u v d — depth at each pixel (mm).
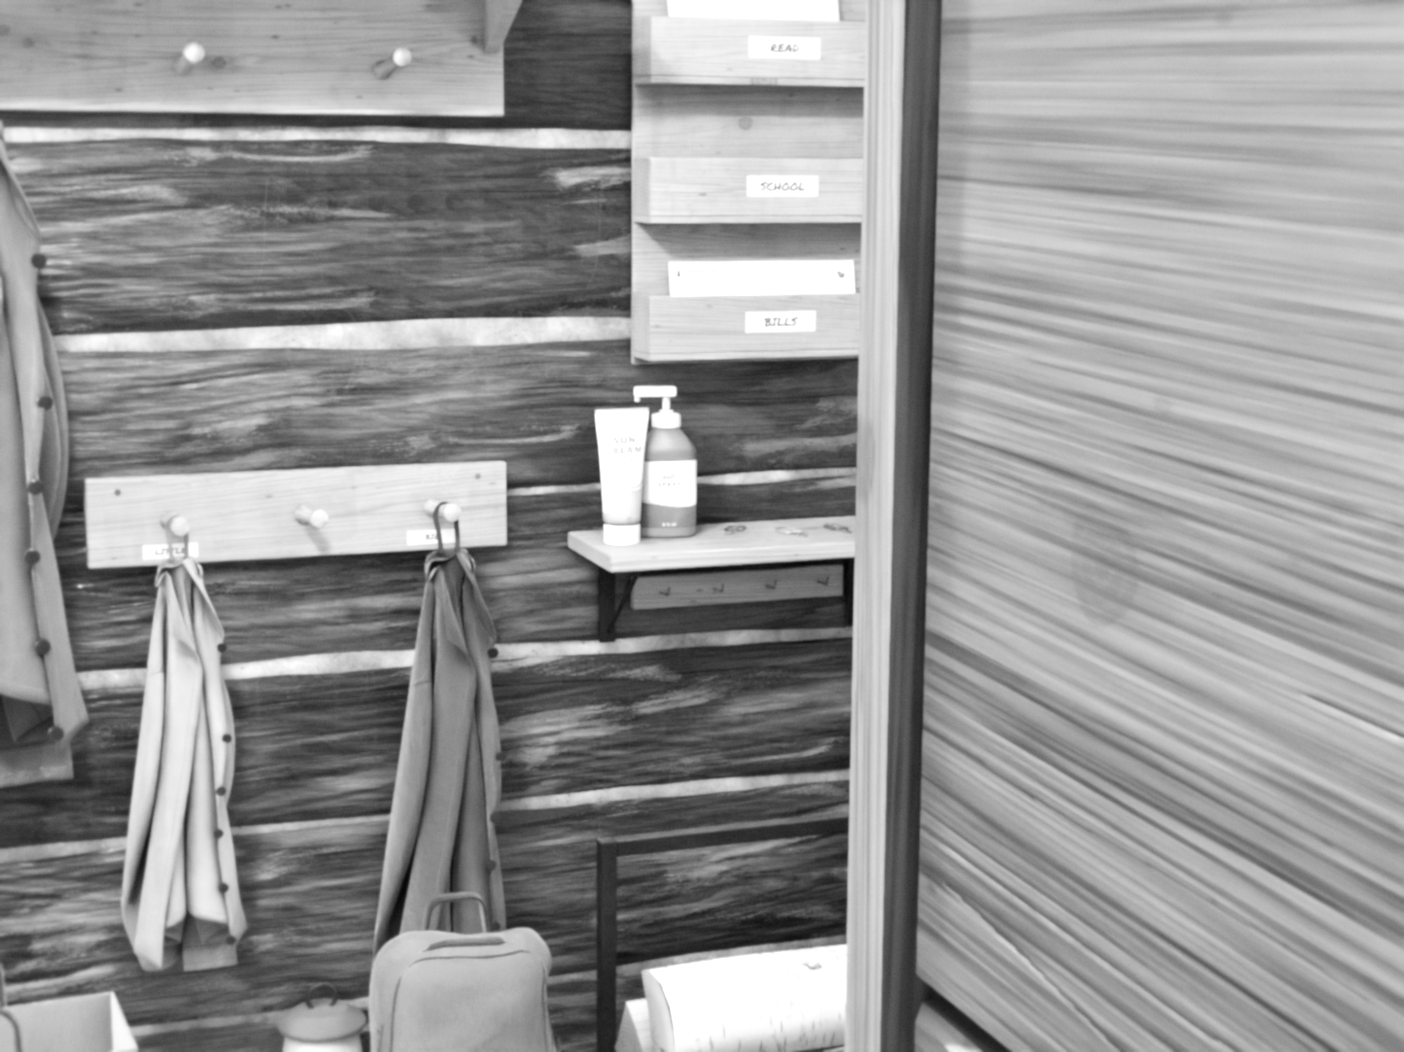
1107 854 319
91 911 2507
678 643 2718
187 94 2371
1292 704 274
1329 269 263
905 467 371
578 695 2675
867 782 387
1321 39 262
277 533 2484
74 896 2498
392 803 2612
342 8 2414
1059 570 328
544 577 2631
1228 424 284
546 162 2554
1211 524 289
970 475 353
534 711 2658
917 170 363
